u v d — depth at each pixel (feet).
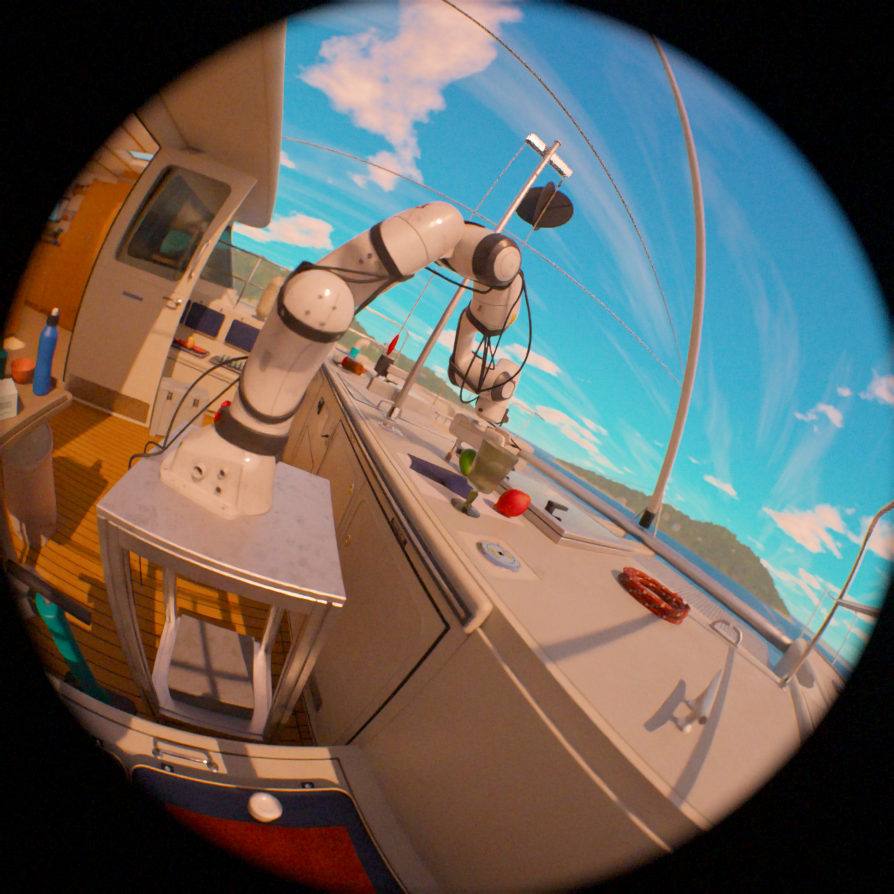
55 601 0.586
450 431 3.414
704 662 1.382
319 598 1.303
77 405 3.627
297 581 1.276
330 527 1.857
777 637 5.513
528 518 2.939
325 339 1.208
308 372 1.412
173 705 1.334
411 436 3.809
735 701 0.925
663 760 0.526
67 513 2.068
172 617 2.112
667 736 0.657
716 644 1.790
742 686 1.118
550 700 0.885
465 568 1.494
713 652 1.597
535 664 1.006
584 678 0.954
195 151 3.312
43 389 1.028
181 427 1.743
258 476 1.466
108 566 0.821
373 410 4.130
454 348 2.753
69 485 2.385
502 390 2.764
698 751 0.547
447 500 2.285
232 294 9.566
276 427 1.453
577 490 15.921
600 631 1.390
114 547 0.822
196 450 1.286
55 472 2.212
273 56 1.057
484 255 1.567
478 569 1.511
